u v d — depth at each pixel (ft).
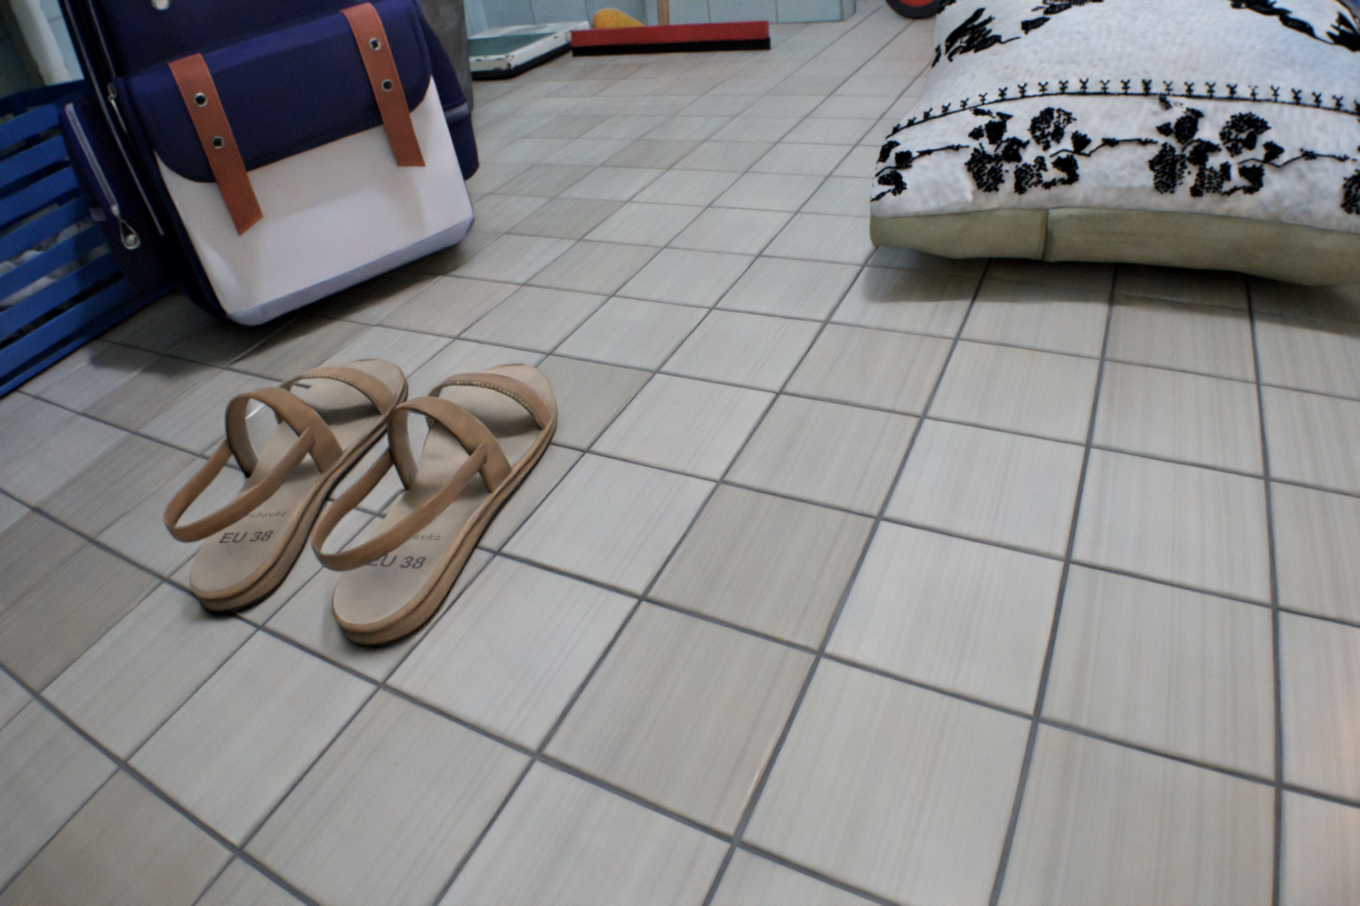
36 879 1.128
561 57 5.312
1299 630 1.187
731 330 2.150
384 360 2.152
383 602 1.435
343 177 2.344
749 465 1.697
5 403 2.474
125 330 2.772
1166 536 1.384
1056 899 0.952
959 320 2.034
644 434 1.835
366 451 1.923
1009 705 1.178
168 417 2.217
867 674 1.256
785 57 4.464
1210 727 1.092
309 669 1.417
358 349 2.364
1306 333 1.794
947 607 1.336
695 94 4.079
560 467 1.781
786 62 4.369
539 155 3.616
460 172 2.566
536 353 2.197
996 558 1.404
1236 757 1.050
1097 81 1.859
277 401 1.694
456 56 4.187
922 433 1.701
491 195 3.275
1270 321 1.851
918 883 0.997
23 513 1.947
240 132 2.082
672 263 2.528
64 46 3.637
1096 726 1.127
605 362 2.116
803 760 1.157
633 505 1.647
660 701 1.270
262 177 2.206
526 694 1.315
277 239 2.305
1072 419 1.670
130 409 2.291
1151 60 1.837
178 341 2.616
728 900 1.015
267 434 2.063
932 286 2.189
